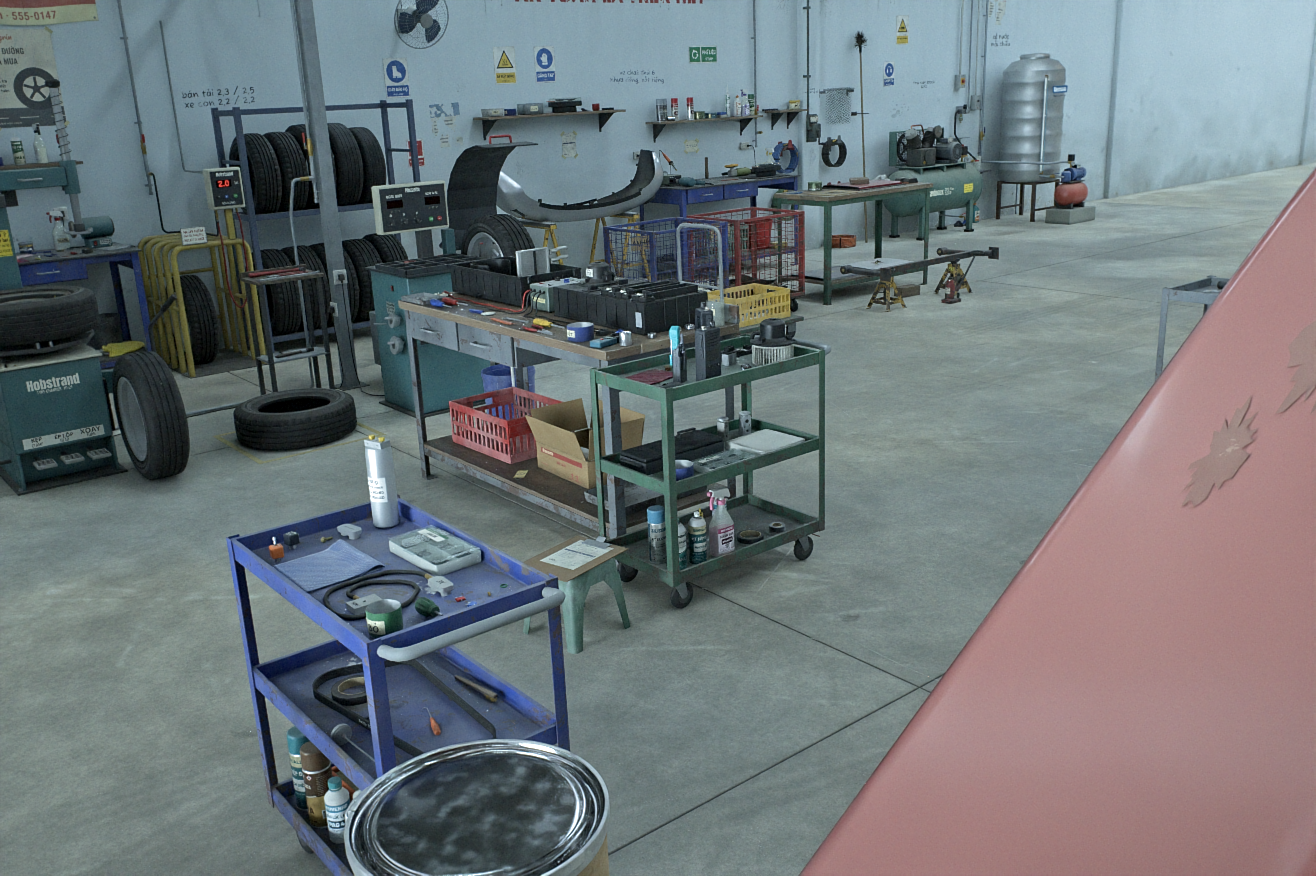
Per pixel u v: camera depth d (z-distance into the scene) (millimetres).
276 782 2834
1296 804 534
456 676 2707
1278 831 530
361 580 2464
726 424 4395
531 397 5527
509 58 9652
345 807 2641
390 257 8602
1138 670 640
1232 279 859
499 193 9202
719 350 3922
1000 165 13905
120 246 7679
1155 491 736
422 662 2797
